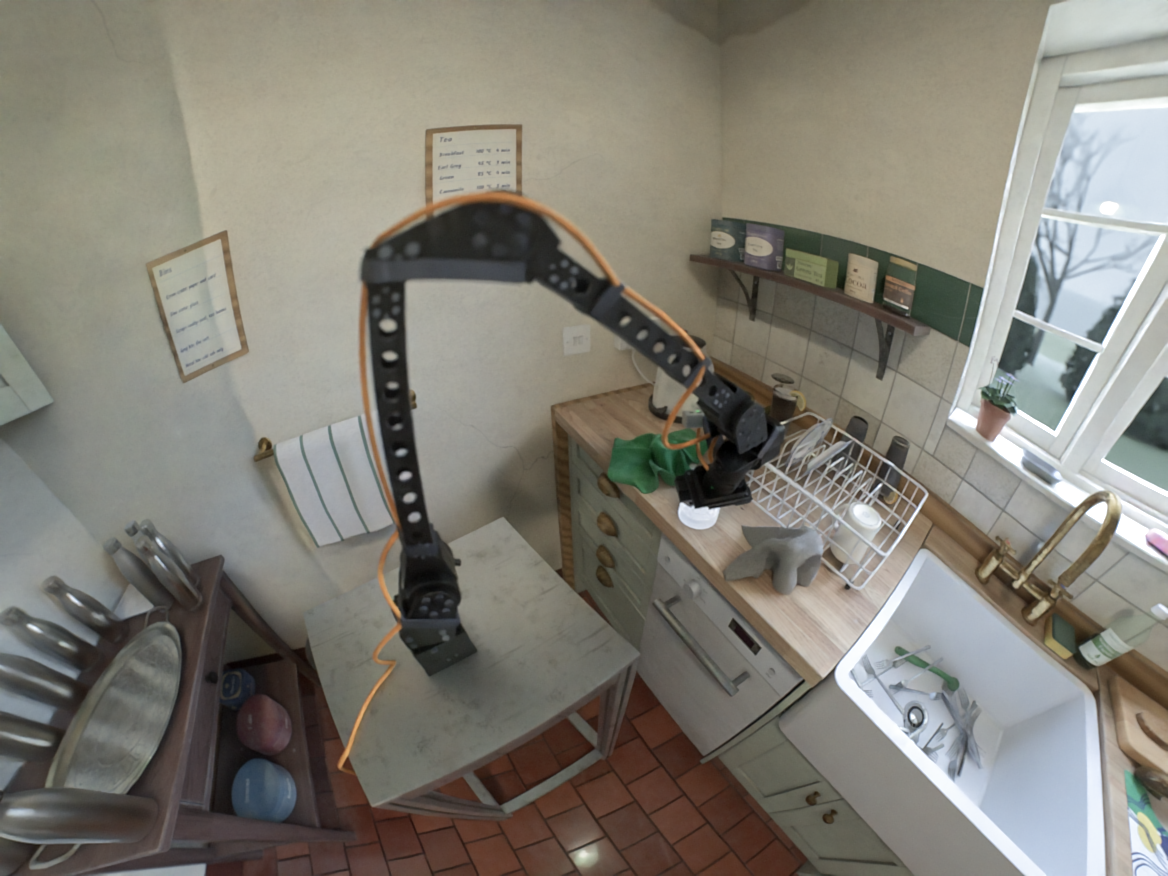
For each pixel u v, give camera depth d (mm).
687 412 661
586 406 1140
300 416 768
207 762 315
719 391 450
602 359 1156
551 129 695
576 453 1178
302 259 587
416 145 576
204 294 456
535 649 509
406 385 289
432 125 561
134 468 475
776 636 517
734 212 1013
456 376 957
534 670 479
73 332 268
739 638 646
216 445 638
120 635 363
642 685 1263
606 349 1144
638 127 776
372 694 403
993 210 325
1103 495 215
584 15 486
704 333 1302
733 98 751
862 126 484
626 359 1199
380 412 289
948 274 490
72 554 342
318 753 823
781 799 596
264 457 689
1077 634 276
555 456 1236
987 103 230
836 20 348
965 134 296
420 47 409
